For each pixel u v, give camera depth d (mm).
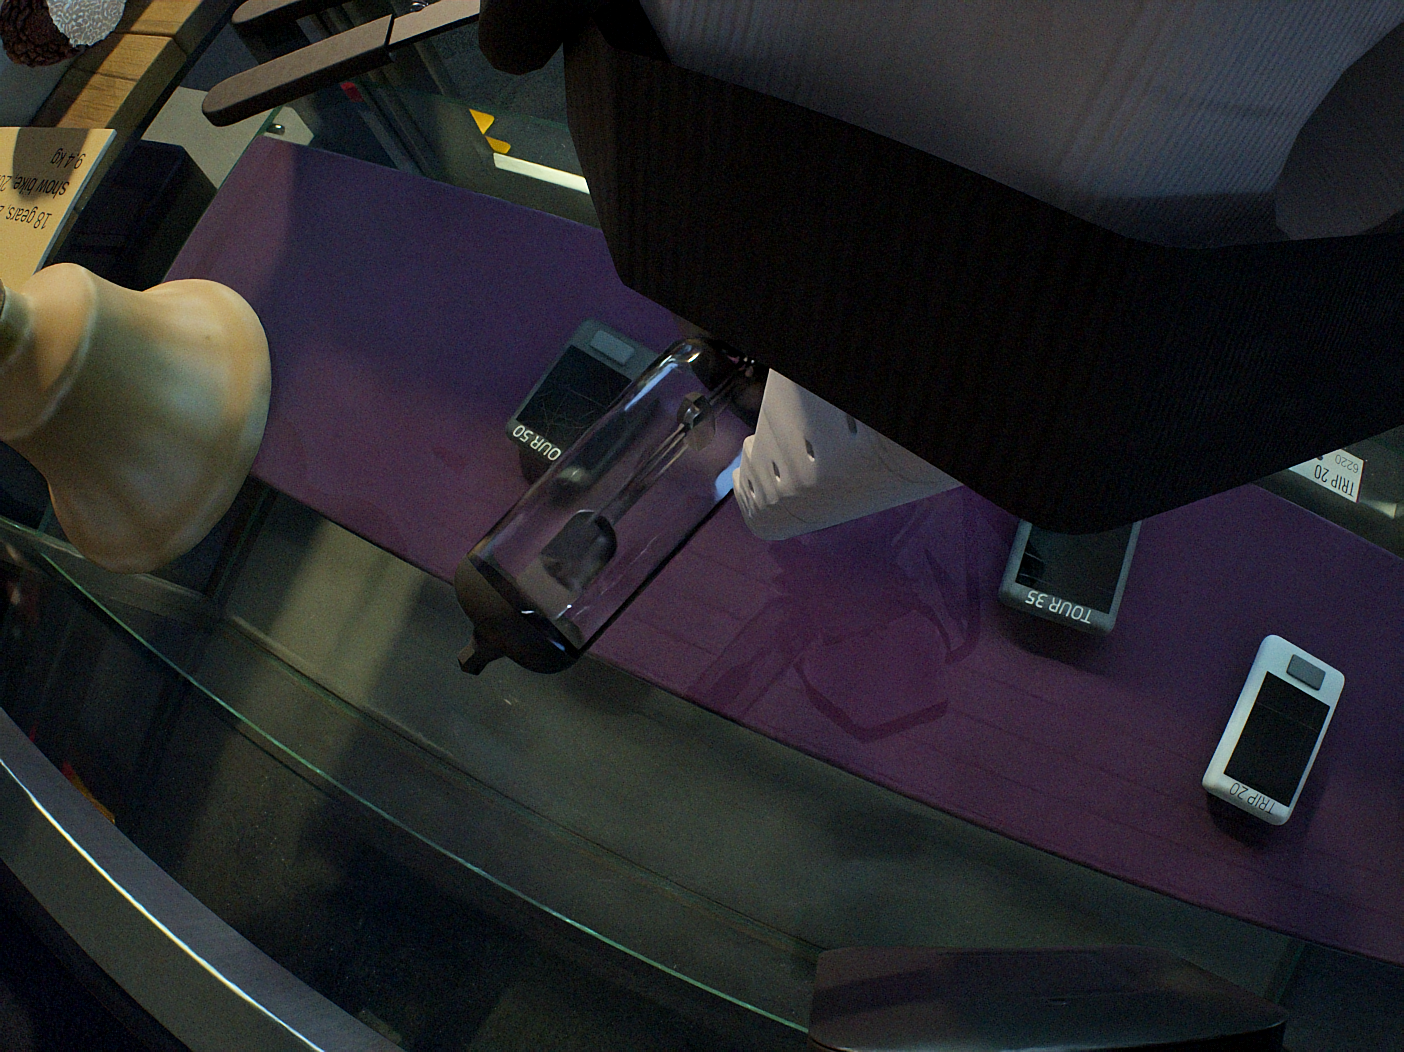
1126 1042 93
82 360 166
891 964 139
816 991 128
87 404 171
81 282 170
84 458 179
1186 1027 94
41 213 250
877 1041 100
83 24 259
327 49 238
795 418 72
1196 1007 99
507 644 99
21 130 269
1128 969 125
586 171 50
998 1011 107
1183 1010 99
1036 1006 108
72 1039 1087
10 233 251
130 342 180
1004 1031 100
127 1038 1085
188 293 215
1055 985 118
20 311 157
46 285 167
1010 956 141
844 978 133
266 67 241
